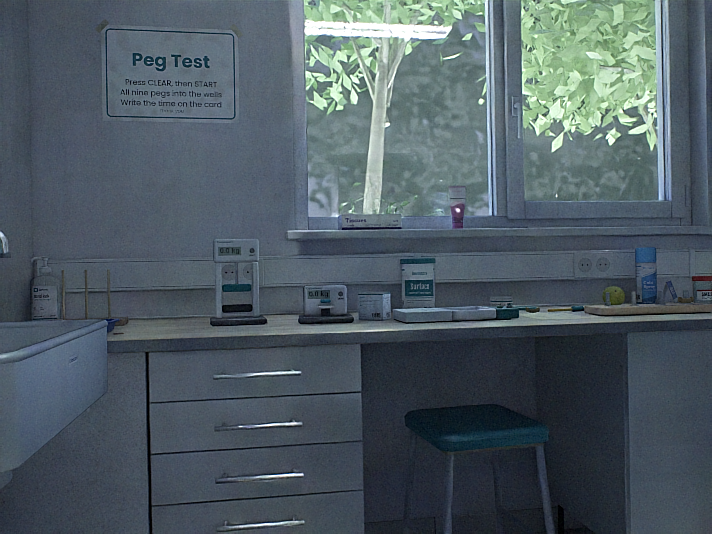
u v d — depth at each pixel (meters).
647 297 2.139
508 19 2.285
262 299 2.085
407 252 2.161
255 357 1.524
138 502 1.476
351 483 1.560
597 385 1.823
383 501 2.148
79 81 1.996
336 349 1.555
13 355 0.860
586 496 1.897
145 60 2.025
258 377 1.485
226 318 1.767
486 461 2.182
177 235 2.042
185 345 1.462
